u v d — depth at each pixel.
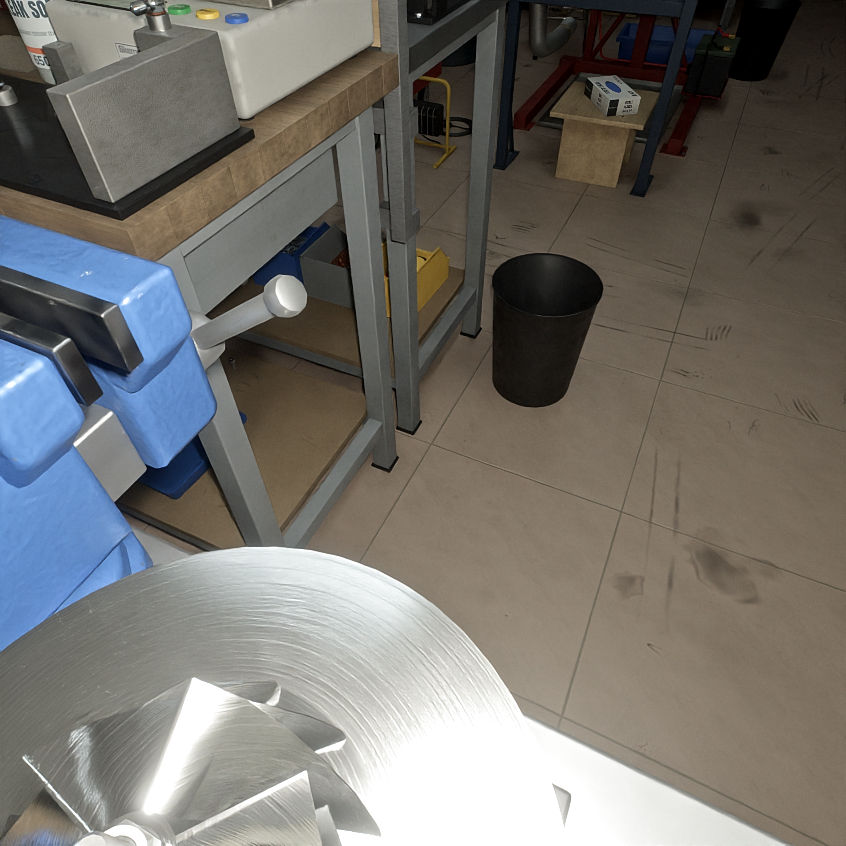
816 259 2.090
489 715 0.137
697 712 1.095
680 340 1.805
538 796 0.126
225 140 0.630
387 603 0.155
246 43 0.625
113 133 0.517
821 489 1.429
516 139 2.798
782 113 2.954
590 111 2.319
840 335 1.812
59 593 0.249
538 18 2.211
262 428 1.308
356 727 0.135
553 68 3.443
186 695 0.111
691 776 1.027
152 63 0.531
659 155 2.664
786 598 1.243
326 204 0.945
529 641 1.184
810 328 1.836
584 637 1.191
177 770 0.104
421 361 1.480
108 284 0.213
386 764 0.130
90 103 0.491
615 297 1.956
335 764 0.127
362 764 0.130
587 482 1.447
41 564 0.236
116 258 0.224
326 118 0.740
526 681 1.133
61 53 0.674
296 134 0.696
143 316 0.216
